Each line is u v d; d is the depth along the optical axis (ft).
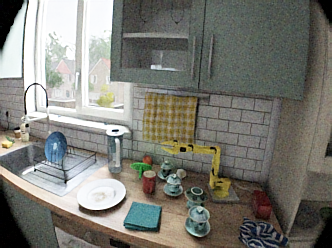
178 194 2.972
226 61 2.321
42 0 4.608
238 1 2.145
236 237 2.153
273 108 3.283
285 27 2.059
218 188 3.070
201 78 2.438
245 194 3.149
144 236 2.091
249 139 3.480
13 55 4.216
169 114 3.520
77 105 4.752
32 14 4.514
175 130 3.599
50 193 2.610
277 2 2.025
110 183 3.080
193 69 2.310
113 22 2.596
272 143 3.398
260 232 2.109
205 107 3.580
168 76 2.544
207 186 3.340
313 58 2.152
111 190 2.929
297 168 2.381
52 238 2.665
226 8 2.198
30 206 2.666
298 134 2.470
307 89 2.301
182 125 3.550
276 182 3.045
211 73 2.394
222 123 3.555
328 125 1.933
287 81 2.173
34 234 2.849
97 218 2.281
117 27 2.595
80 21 4.294
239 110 3.432
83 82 4.638
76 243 2.494
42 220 2.637
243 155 3.563
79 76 4.535
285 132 2.928
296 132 2.538
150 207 2.592
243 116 3.432
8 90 4.999
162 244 2.002
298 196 2.236
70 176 3.222
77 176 3.260
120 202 2.679
